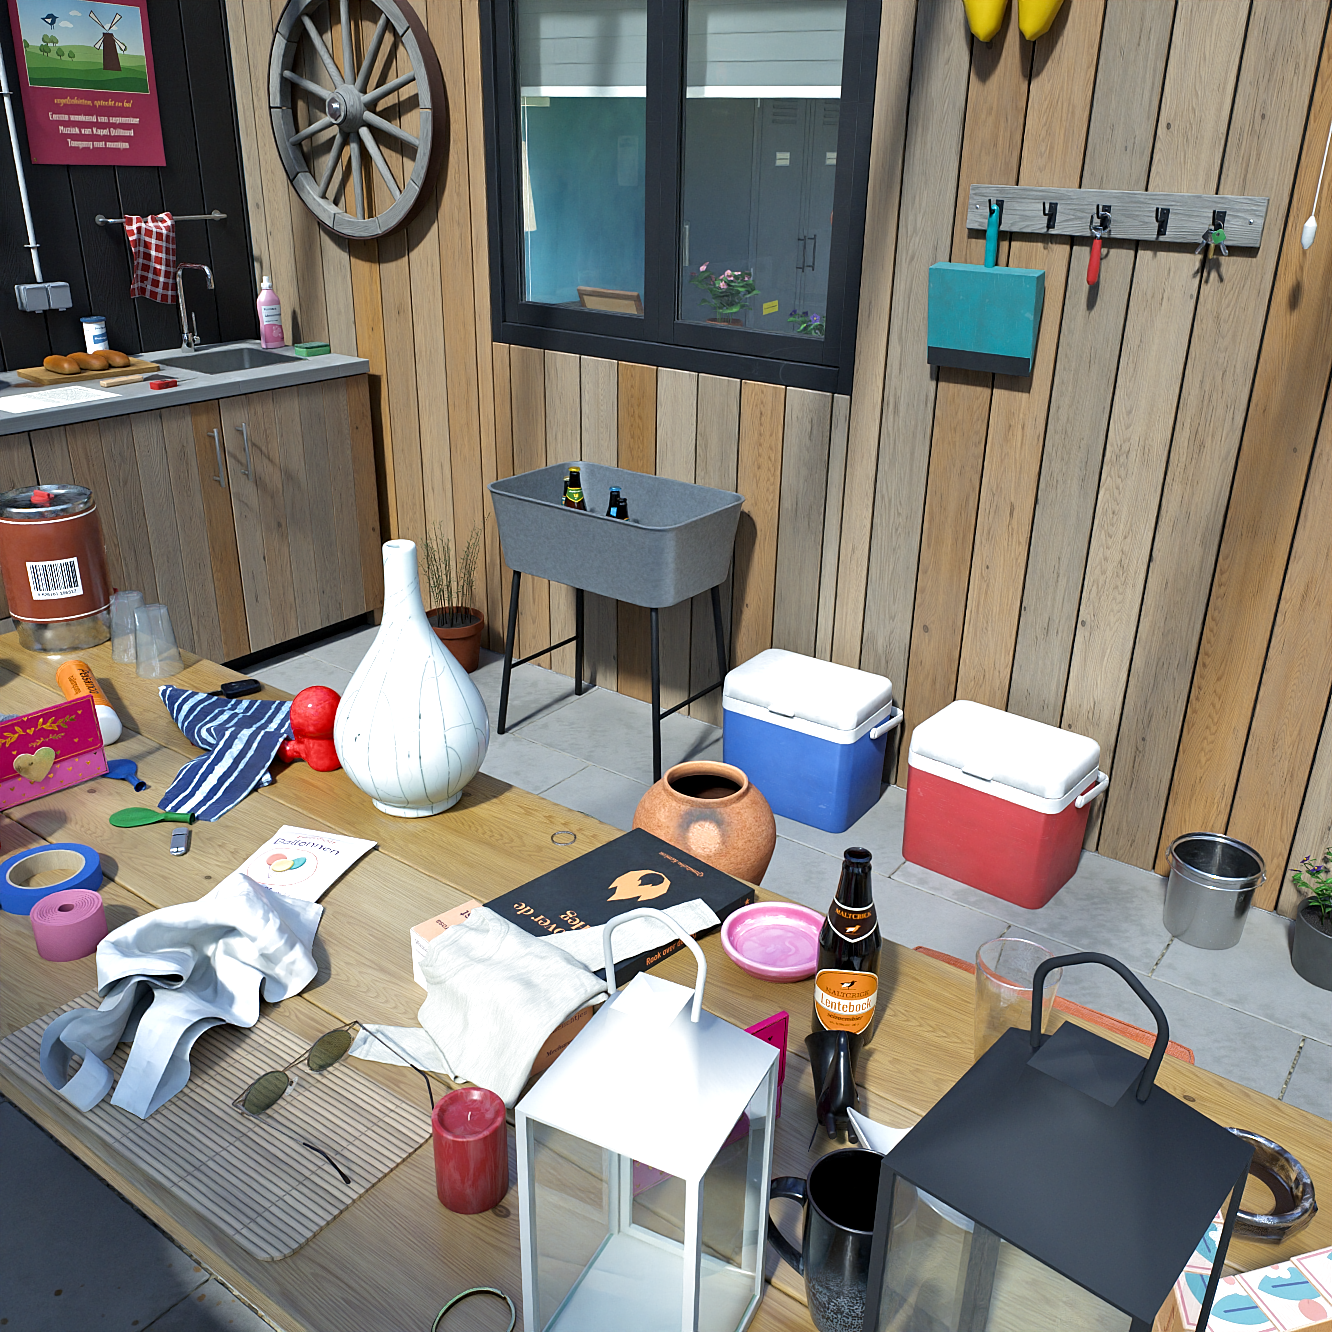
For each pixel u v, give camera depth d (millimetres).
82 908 1314
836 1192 931
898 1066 1181
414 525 4103
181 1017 1126
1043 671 2923
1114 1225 613
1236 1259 985
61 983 1269
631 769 3338
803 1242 897
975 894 2821
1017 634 2951
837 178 2859
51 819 1564
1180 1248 622
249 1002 1218
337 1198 1018
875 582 3120
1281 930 2717
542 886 1410
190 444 3483
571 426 3558
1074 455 2718
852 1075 1075
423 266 3709
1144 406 2597
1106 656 2819
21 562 1977
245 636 3800
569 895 1394
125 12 3616
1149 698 2789
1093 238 2553
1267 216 2354
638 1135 760
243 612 3772
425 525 4078
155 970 1158
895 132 2729
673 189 3128
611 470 3435
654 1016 775
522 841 1539
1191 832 2830
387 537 4206
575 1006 1139
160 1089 1126
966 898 2805
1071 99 2494
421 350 3826
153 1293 1821
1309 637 2546
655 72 3059
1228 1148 679
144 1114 1091
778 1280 959
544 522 3137
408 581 1495
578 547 3101
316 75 3723
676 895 1398
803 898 2794
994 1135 657
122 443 3318
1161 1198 631
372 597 4180
